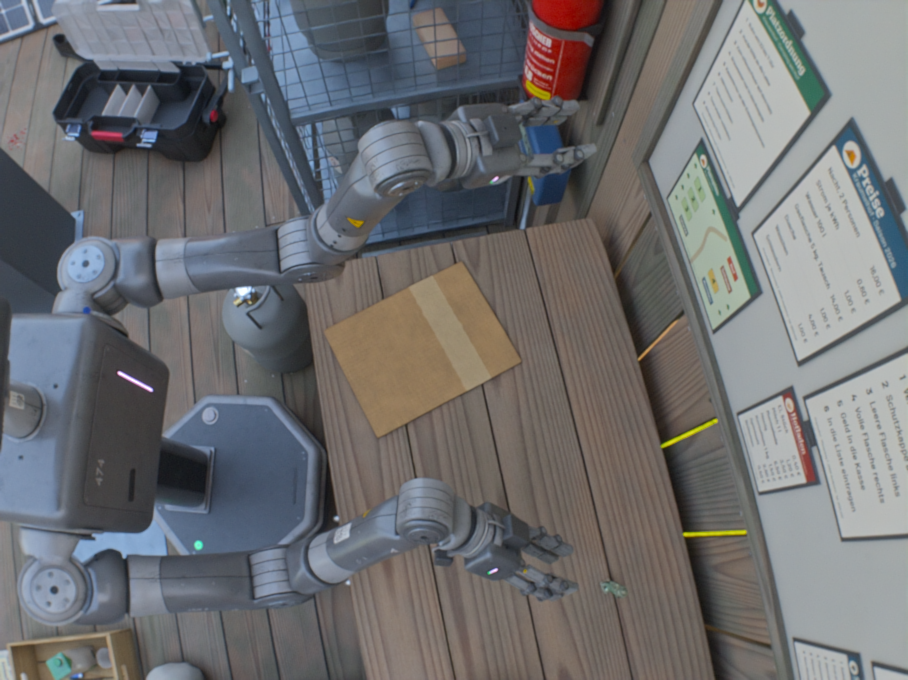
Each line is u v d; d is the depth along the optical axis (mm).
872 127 433
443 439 1050
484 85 1420
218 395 1718
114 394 808
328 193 2124
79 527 728
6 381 569
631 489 1021
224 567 849
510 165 690
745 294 703
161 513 1613
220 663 1729
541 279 1134
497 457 1064
